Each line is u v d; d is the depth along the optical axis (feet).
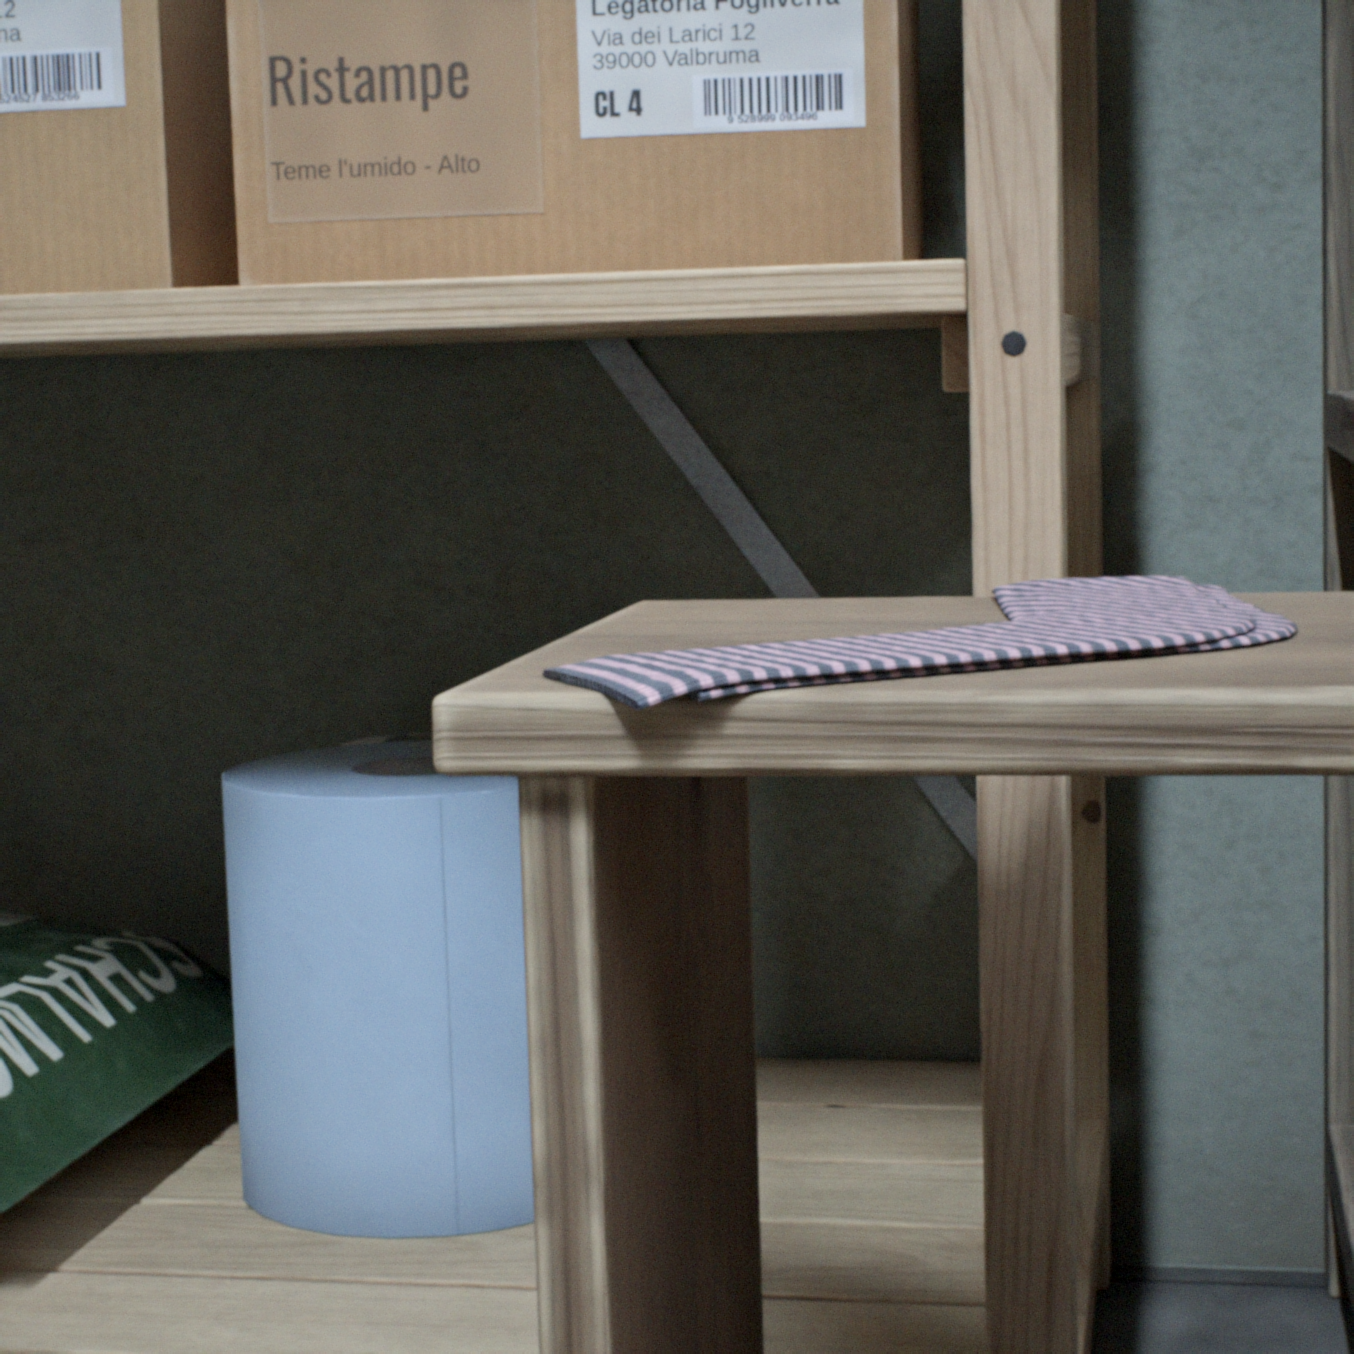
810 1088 4.895
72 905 5.368
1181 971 4.967
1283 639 2.516
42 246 3.903
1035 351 3.266
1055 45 3.227
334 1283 3.921
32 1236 4.178
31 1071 4.256
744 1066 3.110
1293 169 4.761
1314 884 4.902
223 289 3.461
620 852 2.439
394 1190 4.106
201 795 5.288
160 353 5.196
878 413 4.950
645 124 3.614
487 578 5.127
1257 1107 4.970
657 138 3.615
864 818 5.044
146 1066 4.549
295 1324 3.756
